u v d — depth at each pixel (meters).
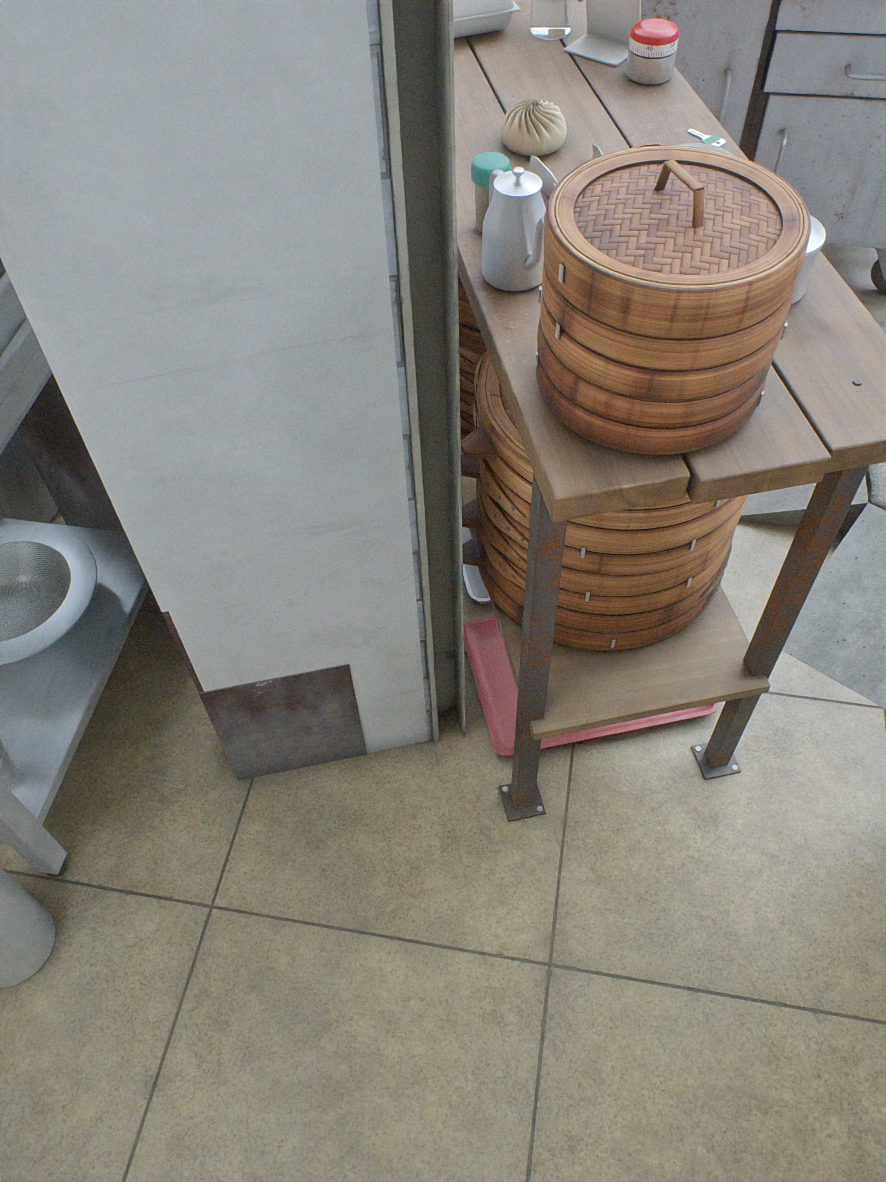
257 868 1.426
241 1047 1.276
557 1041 1.269
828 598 1.652
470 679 1.614
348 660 1.313
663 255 0.715
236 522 1.051
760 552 1.761
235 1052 1.273
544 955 1.336
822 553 1.073
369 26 0.679
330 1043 1.276
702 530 1.123
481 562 1.335
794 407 0.865
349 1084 1.245
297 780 1.511
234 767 1.478
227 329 0.853
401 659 1.338
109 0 0.633
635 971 1.320
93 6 0.634
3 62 0.649
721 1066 1.244
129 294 0.806
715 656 1.296
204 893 1.405
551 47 1.314
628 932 1.352
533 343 0.932
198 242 0.782
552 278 0.763
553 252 0.745
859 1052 1.249
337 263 0.824
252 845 1.448
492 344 0.942
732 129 1.934
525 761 1.337
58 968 1.346
